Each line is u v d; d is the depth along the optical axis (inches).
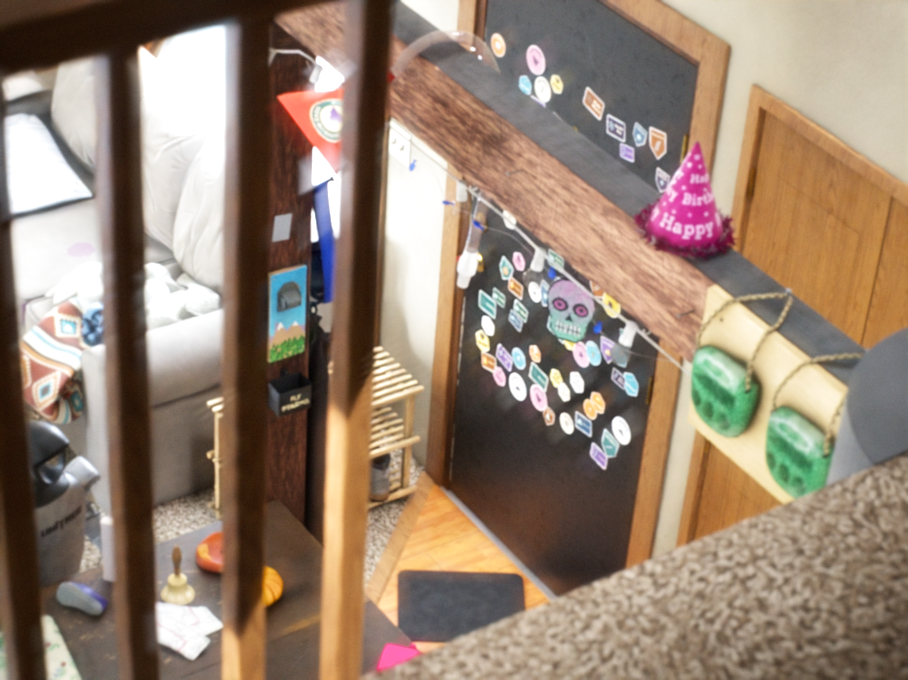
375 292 75.52
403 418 275.48
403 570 256.63
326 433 210.41
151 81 283.63
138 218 67.59
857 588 98.20
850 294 190.78
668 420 221.19
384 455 263.05
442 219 251.82
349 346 76.24
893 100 178.35
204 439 262.22
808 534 101.36
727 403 133.61
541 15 221.45
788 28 187.59
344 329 76.10
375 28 69.01
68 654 190.07
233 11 64.92
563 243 149.96
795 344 130.29
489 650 93.24
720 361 133.53
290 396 201.63
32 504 71.48
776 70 190.75
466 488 265.97
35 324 266.48
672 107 206.22
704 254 138.28
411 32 162.94
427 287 259.80
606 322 227.39
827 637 95.21
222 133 69.15
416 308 263.82
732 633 95.10
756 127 194.93
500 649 93.33
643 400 225.40
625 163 215.90
